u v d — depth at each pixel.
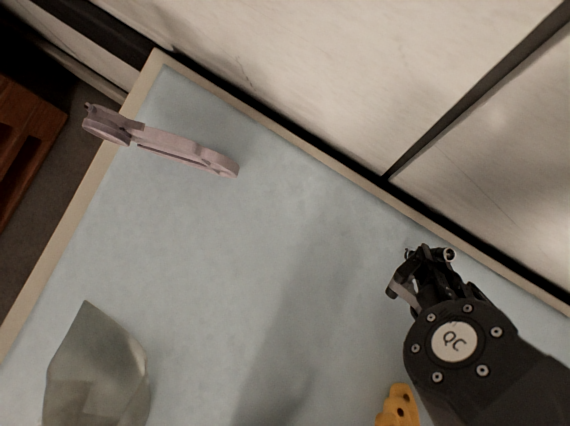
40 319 0.440
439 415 0.152
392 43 0.236
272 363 0.430
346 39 0.261
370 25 0.233
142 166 0.465
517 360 0.136
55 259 0.450
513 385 0.129
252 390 0.426
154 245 0.451
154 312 0.440
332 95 0.354
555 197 0.285
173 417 0.423
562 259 0.380
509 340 0.144
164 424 0.422
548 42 0.181
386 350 0.431
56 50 1.247
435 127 0.318
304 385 0.426
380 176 0.487
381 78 0.279
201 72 0.528
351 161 0.499
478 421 0.126
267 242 0.450
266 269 0.445
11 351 0.435
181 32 0.440
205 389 0.427
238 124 0.471
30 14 0.995
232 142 0.468
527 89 0.205
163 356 0.432
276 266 0.446
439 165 0.352
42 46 1.251
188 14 0.382
